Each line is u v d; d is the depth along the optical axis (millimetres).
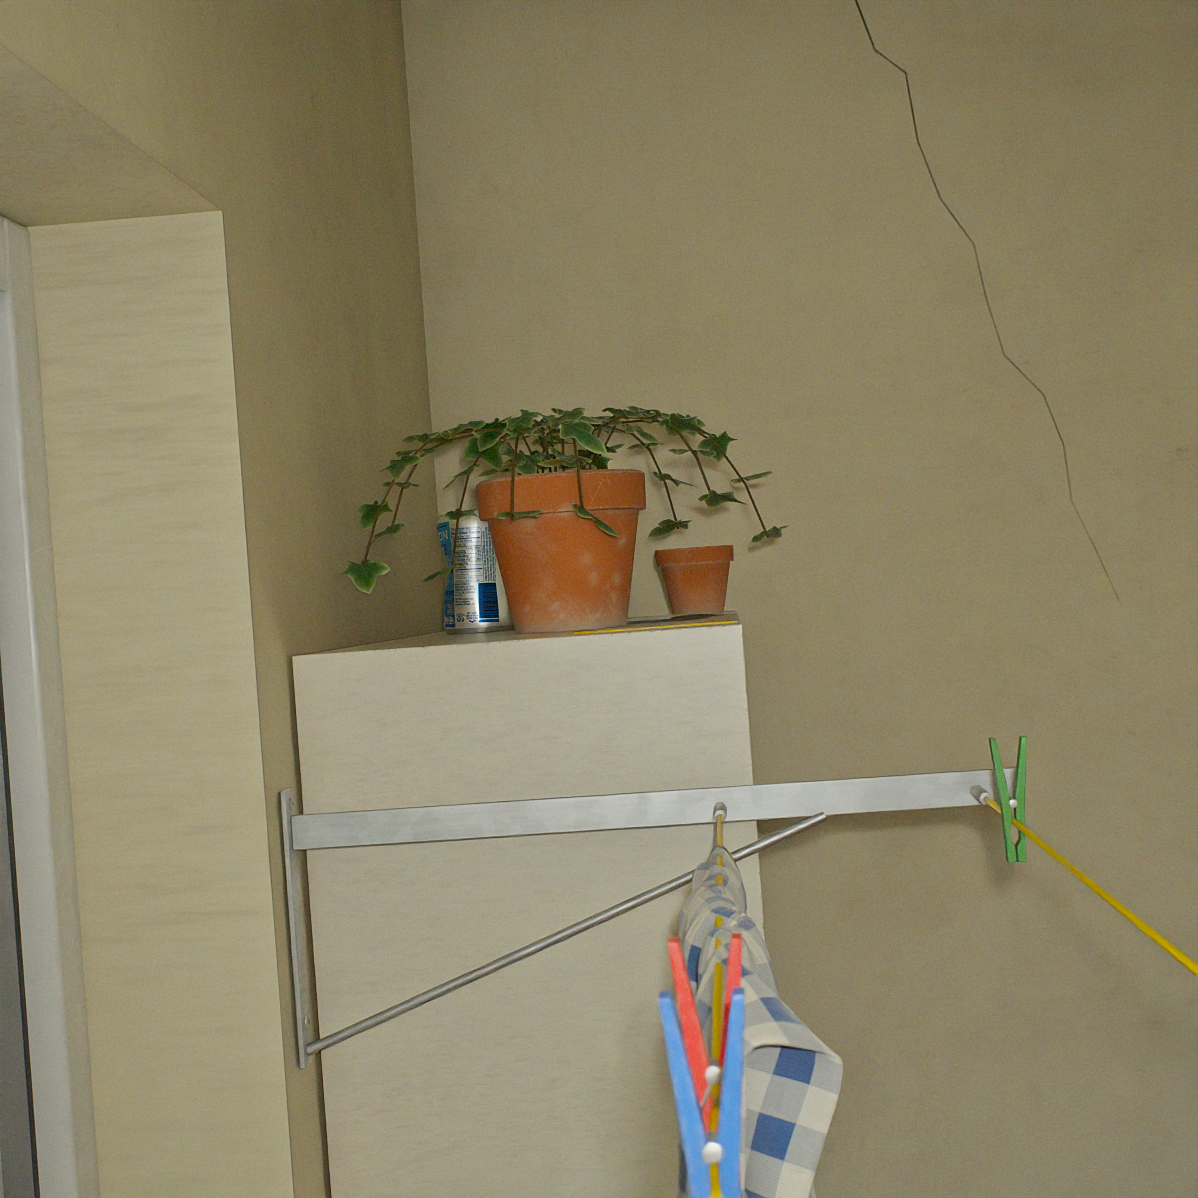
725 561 1931
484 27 2316
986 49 2283
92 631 1382
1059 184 2279
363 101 2001
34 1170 1330
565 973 1460
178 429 1377
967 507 2288
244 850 1377
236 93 1440
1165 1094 2280
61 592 1383
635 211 2308
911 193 2289
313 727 1470
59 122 1105
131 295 1379
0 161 1186
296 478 1552
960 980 2293
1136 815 2280
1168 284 2273
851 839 2299
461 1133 1466
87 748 1383
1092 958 2284
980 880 2291
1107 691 2281
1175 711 2276
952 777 1391
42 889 1333
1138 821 2280
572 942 1460
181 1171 1381
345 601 1716
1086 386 2279
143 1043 1382
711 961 813
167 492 1378
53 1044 1334
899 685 2294
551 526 1653
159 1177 1382
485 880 1463
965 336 2287
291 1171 1377
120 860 1382
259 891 1377
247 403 1405
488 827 1410
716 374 2304
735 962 584
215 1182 1380
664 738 1455
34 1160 1330
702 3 2301
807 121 2295
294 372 1573
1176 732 2277
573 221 2312
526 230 2315
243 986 1378
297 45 1680
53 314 1382
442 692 1464
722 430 2304
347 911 1469
